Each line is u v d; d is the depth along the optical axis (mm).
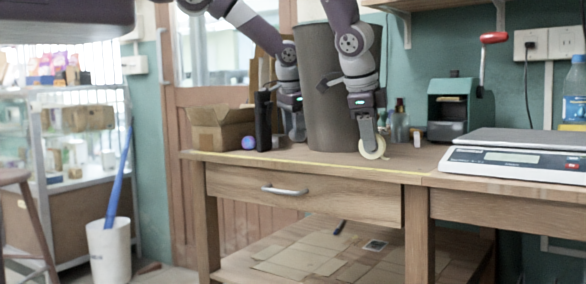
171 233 2308
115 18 700
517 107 1299
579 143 728
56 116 2379
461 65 1376
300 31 978
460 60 1376
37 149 1992
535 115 1274
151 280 2175
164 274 2239
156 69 2227
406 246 822
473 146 808
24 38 850
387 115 1372
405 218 817
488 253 1279
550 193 648
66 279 2219
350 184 876
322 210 922
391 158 929
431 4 1299
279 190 934
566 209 674
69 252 2137
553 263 1290
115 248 2085
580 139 770
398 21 1477
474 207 753
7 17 615
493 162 728
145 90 2298
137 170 2417
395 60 1498
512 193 678
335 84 976
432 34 1417
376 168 832
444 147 1046
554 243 1283
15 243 2276
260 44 1108
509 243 1354
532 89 1271
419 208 799
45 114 2425
